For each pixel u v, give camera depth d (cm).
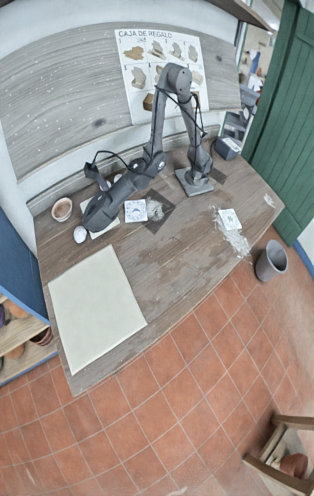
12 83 27.6
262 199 78.5
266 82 118.4
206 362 112.1
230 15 46.8
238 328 124.1
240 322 126.5
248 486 59.6
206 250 61.3
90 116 44.3
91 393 97.3
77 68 36.5
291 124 113.1
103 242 60.2
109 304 50.2
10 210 55.6
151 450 81.5
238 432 85.0
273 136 137.8
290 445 58.7
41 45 27.6
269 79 113.6
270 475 42.7
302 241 154.3
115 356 43.4
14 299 45.2
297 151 118.6
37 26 23.8
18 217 60.3
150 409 95.8
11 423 71.5
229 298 136.2
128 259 57.8
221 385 103.6
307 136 102.1
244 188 80.7
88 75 39.1
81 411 90.1
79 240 57.3
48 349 95.6
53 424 81.4
